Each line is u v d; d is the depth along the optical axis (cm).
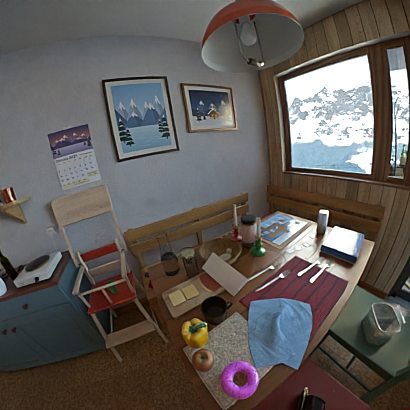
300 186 145.9
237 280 61.9
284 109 136.4
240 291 61.9
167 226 130.2
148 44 85.6
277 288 58.5
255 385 26.1
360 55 57.2
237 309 53.8
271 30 37.8
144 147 109.1
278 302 51.9
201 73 111.5
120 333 86.1
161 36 86.5
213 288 64.3
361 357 37.5
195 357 34.2
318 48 75.5
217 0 55.8
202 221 145.3
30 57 51.8
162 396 63.6
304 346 33.7
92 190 95.7
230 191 158.0
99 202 98.5
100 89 83.4
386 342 32.9
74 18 45.7
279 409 31.0
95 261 112.8
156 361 87.2
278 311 45.9
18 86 55.2
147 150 110.8
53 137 78.2
